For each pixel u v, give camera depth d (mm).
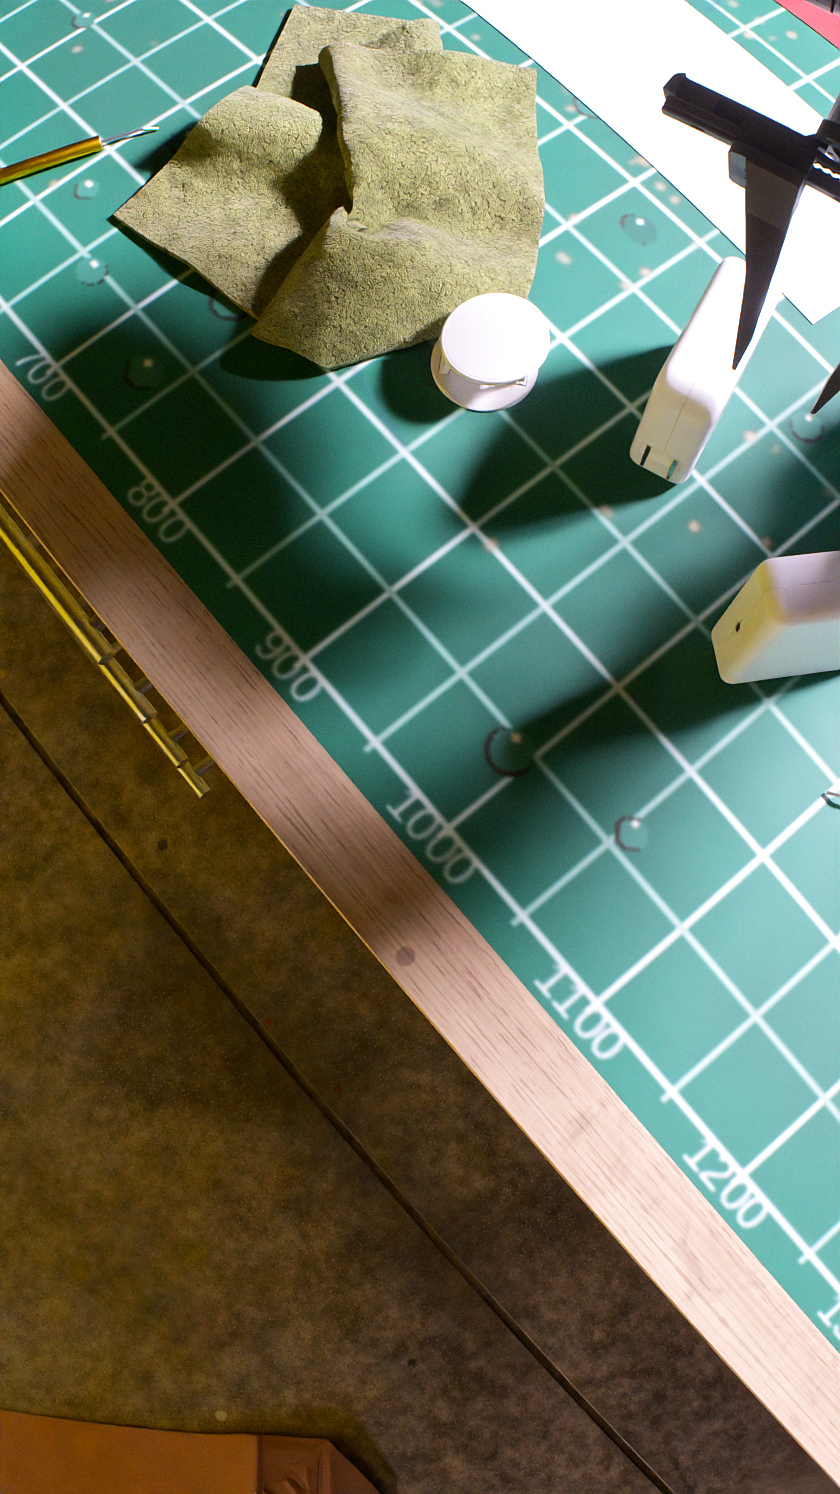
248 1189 1420
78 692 1535
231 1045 1453
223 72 680
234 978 1468
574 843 590
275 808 593
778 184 427
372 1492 1335
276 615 612
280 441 630
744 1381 542
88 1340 1381
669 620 611
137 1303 1391
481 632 610
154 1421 1362
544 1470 1350
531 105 669
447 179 635
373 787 595
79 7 695
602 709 602
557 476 626
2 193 663
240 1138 1431
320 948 1475
